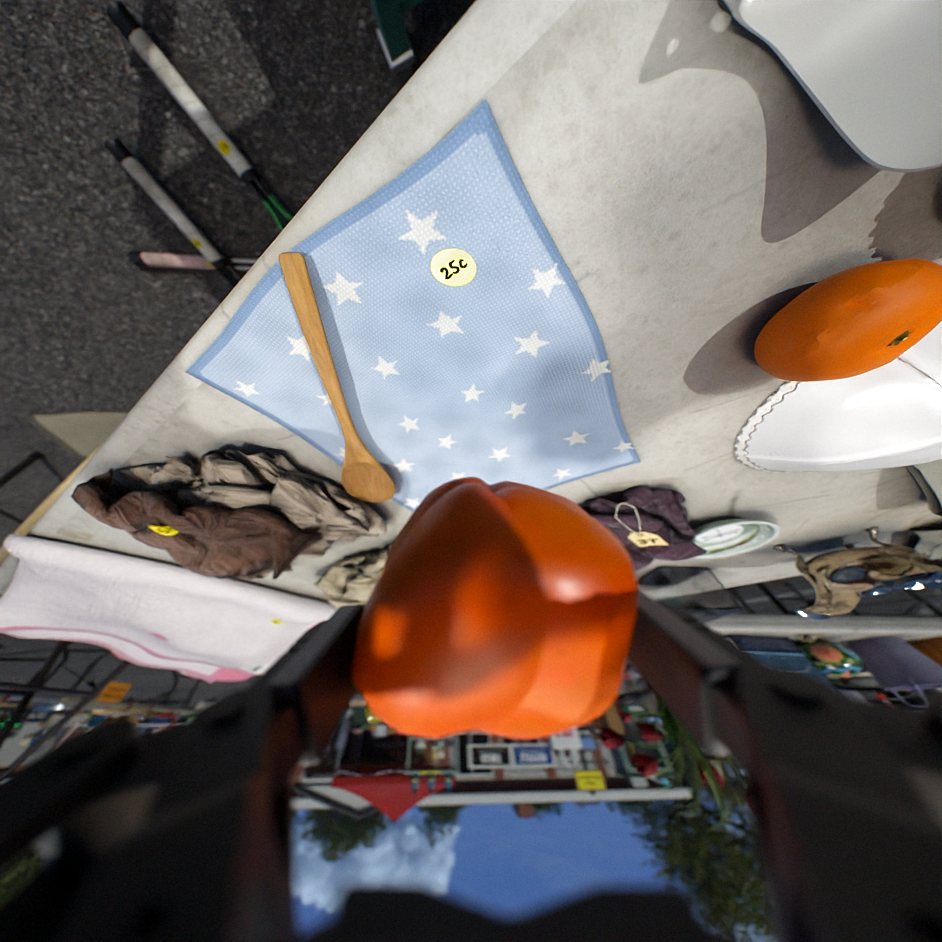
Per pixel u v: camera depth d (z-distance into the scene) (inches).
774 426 9.09
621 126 4.81
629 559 2.87
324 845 1760.93
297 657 2.64
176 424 9.36
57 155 22.08
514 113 4.70
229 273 26.33
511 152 5.02
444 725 2.54
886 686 30.70
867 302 5.49
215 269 27.01
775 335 6.50
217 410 8.97
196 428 9.49
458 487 3.28
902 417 7.51
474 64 4.35
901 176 5.28
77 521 13.57
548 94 4.56
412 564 2.75
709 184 5.33
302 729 2.34
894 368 7.17
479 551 2.57
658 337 7.41
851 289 5.57
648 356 7.79
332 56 18.95
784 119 4.77
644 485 11.92
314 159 22.35
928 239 5.97
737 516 13.73
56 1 17.45
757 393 8.68
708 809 906.81
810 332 6.02
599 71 4.41
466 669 2.44
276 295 6.58
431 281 6.41
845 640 33.75
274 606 19.20
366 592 15.40
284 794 2.05
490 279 6.40
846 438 8.29
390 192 5.31
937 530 14.00
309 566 17.46
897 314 5.44
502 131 4.84
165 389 8.42
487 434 9.76
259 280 6.42
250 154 22.13
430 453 10.39
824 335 5.91
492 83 4.48
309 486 10.65
